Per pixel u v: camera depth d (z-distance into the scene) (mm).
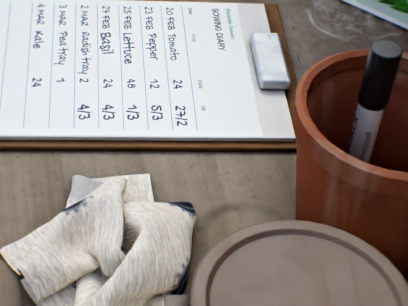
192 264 551
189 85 661
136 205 544
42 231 555
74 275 519
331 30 739
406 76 554
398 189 477
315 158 495
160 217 533
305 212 540
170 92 653
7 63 661
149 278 507
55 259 513
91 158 609
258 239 445
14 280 531
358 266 438
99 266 541
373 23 751
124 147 615
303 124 497
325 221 524
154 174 604
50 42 683
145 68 671
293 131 635
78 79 655
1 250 544
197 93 655
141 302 517
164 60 679
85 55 676
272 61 676
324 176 501
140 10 723
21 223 563
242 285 423
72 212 533
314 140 490
